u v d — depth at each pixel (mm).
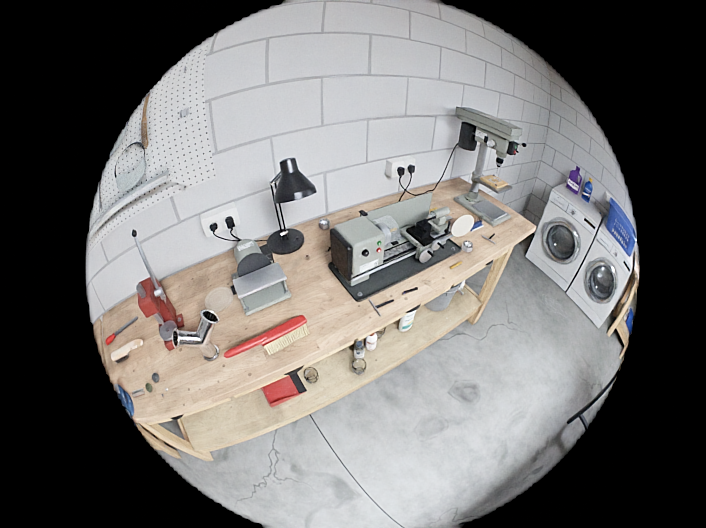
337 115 1040
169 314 795
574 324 1895
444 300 1639
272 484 1081
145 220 805
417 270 1071
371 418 1458
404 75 1055
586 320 1911
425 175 1565
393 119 1198
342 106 1022
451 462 1216
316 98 939
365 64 929
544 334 1853
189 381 684
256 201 1089
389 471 1202
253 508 885
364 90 1018
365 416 1467
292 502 1000
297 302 947
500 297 2154
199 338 690
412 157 1372
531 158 2232
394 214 1111
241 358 772
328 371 1422
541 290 2210
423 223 1026
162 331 755
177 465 933
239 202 1043
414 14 785
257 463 1176
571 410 1290
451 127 1427
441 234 1132
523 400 1465
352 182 1315
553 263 2228
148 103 488
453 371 1682
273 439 1315
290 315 905
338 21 710
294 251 1138
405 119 1233
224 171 922
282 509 940
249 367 753
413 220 1204
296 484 1107
